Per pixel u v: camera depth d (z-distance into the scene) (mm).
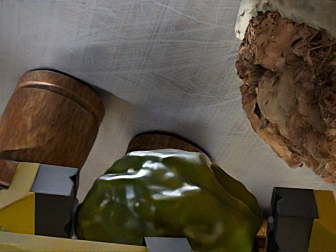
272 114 223
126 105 395
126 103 393
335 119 208
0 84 416
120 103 395
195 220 195
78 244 167
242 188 212
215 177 210
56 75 385
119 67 369
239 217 198
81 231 206
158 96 379
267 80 222
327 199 209
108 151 441
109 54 362
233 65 341
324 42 207
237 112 370
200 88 363
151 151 208
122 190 198
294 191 212
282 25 215
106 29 347
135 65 363
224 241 196
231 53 335
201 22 323
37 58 383
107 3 332
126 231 194
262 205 439
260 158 398
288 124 222
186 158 203
